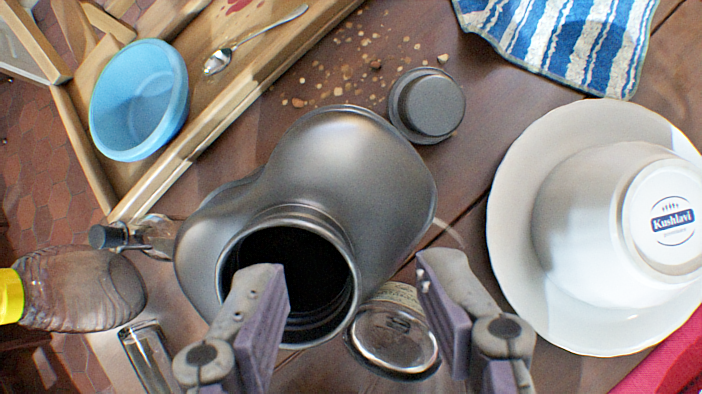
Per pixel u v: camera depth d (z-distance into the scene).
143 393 0.328
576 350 0.231
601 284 0.190
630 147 0.191
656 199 0.166
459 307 0.074
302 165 0.146
